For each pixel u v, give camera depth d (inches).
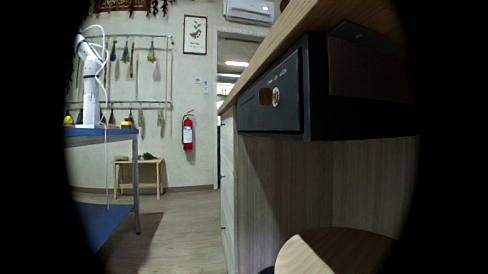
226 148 37.52
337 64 7.48
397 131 8.81
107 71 92.88
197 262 45.96
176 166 102.97
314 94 7.19
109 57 93.22
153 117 99.97
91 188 88.48
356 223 27.54
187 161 104.74
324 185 33.51
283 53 9.91
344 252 11.36
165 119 94.28
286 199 31.20
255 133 14.62
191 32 106.39
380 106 8.37
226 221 38.02
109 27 93.07
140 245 50.84
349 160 29.80
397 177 20.56
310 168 32.67
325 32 7.53
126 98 95.89
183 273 41.53
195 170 105.89
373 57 8.21
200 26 107.93
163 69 101.91
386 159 22.51
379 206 23.26
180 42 104.80
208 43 109.42
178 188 102.55
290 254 11.66
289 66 8.37
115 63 94.23
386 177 22.38
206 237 58.20
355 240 12.40
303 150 32.32
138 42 98.02
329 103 7.40
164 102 98.15
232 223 29.78
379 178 23.59
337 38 7.53
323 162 33.51
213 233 60.75
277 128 9.78
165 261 45.23
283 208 31.01
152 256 46.60
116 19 94.26
